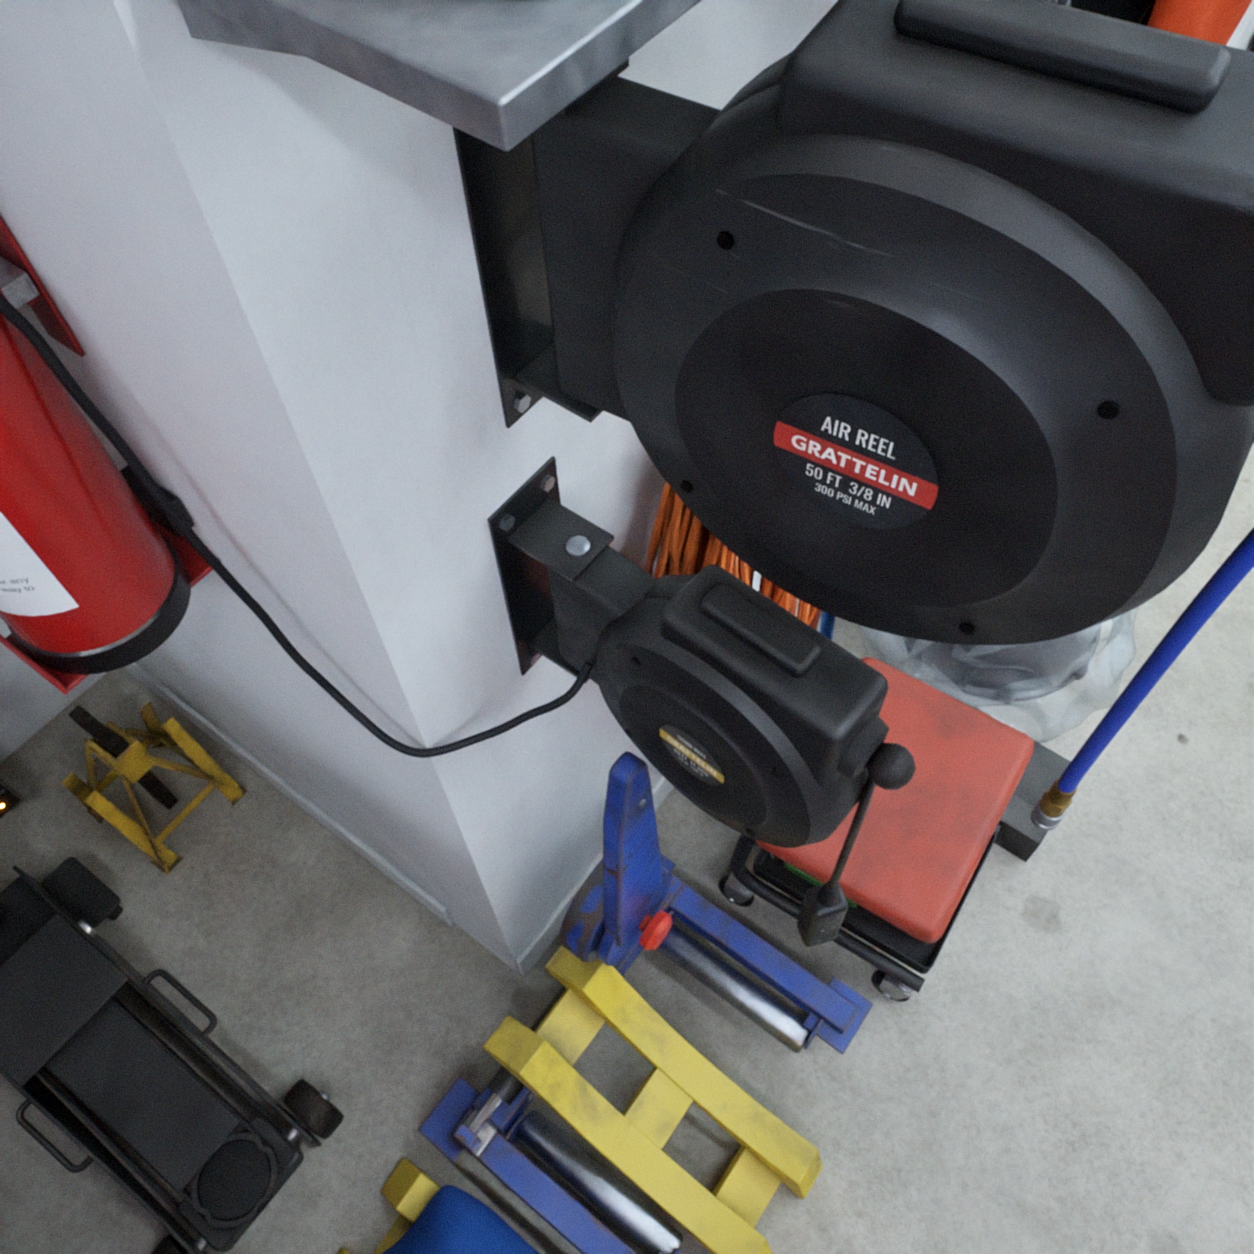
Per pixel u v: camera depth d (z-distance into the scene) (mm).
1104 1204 1572
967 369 533
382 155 626
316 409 688
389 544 830
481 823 1282
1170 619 2100
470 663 1044
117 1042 1591
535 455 943
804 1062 1680
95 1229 1584
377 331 697
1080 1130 1623
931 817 1488
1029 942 1772
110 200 608
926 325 527
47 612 889
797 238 541
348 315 669
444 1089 1671
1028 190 482
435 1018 1728
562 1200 1487
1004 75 482
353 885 1848
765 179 531
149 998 1756
